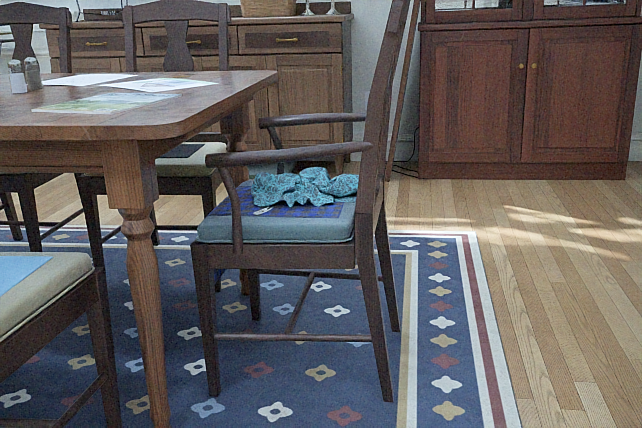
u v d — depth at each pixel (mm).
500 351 1884
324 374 1796
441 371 1792
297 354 1902
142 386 1771
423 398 1675
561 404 1644
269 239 1571
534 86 3458
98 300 1441
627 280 2334
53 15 2598
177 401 1698
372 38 3969
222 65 2498
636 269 2424
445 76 3508
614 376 1757
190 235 2920
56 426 1319
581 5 3413
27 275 1311
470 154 3616
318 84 3588
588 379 1747
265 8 3721
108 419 1545
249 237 1570
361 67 4031
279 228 1560
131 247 1393
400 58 3982
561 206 3165
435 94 3544
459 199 3328
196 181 2203
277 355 1901
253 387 1747
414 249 2669
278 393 1716
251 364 1858
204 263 1586
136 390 1754
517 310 2137
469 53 3455
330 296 2268
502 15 3468
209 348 1665
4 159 1383
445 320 2074
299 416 1618
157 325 1456
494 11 3468
